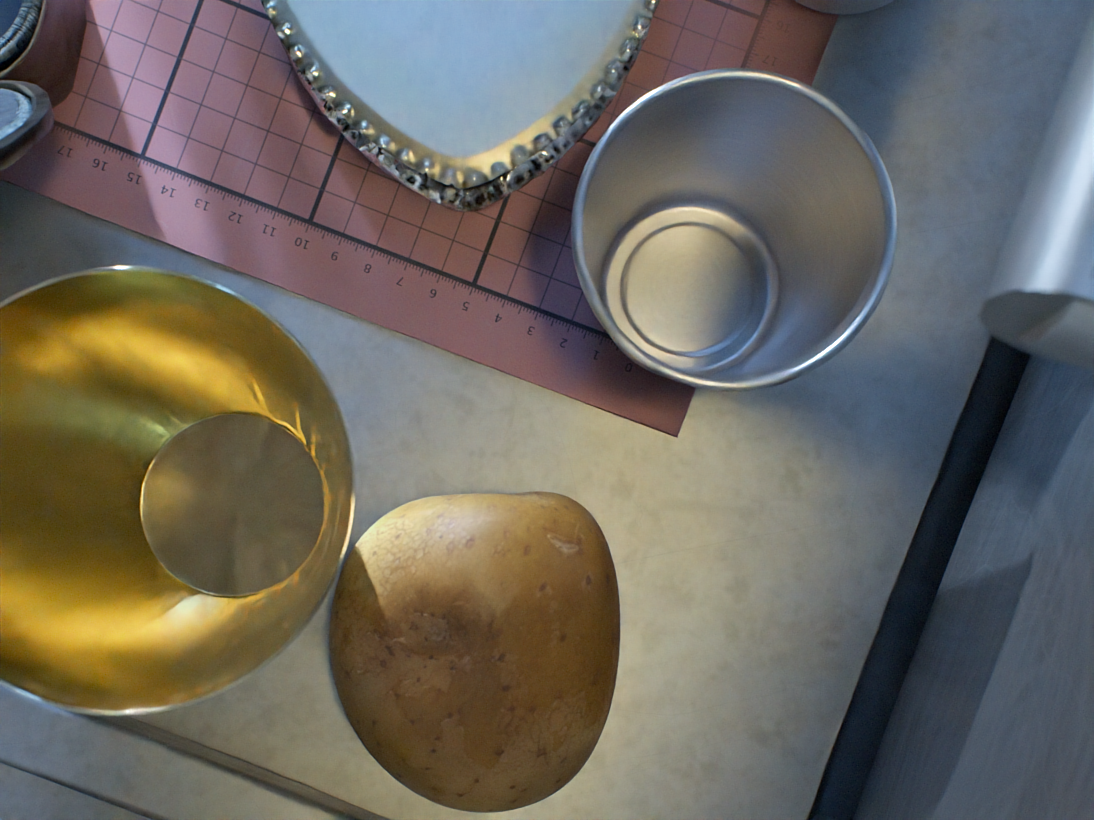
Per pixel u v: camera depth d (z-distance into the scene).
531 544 0.344
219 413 0.387
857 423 0.404
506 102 0.370
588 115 0.400
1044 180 0.204
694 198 0.401
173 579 0.383
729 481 0.403
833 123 0.332
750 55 0.407
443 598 0.339
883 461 0.403
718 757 0.398
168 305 0.300
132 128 0.403
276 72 0.405
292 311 0.404
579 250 0.325
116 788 0.378
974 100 0.410
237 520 0.386
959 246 0.407
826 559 0.402
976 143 0.409
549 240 0.403
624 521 0.402
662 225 0.402
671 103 0.335
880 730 0.434
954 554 0.391
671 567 0.401
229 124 0.404
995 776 0.309
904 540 0.402
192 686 0.287
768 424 0.404
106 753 0.378
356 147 0.399
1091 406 0.339
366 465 0.402
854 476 0.403
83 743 0.378
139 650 0.320
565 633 0.344
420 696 0.343
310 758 0.396
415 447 0.402
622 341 0.324
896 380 0.405
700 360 0.400
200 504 0.387
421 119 0.369
